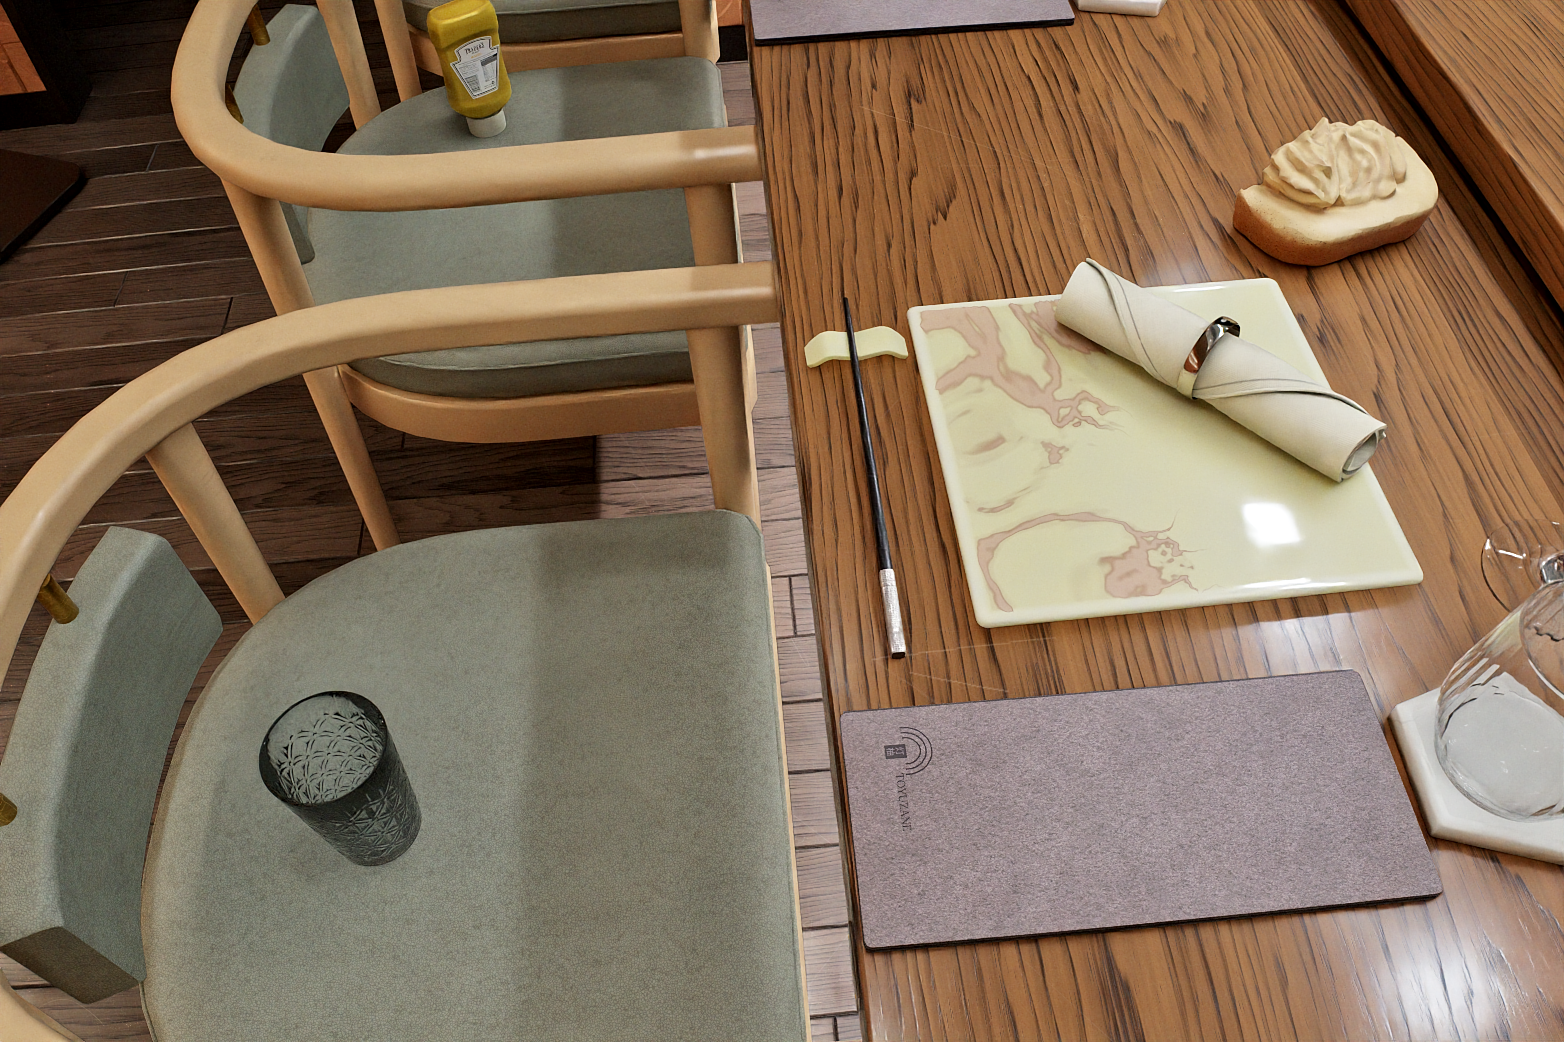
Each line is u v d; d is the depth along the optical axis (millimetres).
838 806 538
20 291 1917
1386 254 723
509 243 1236
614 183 954
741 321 864
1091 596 565
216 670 947
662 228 1243
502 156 953
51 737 725
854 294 714
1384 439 634
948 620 575
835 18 889
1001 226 748
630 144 957
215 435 1705
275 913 816
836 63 864
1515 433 633
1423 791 503
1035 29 884
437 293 857
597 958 792
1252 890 483
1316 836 496
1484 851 495
